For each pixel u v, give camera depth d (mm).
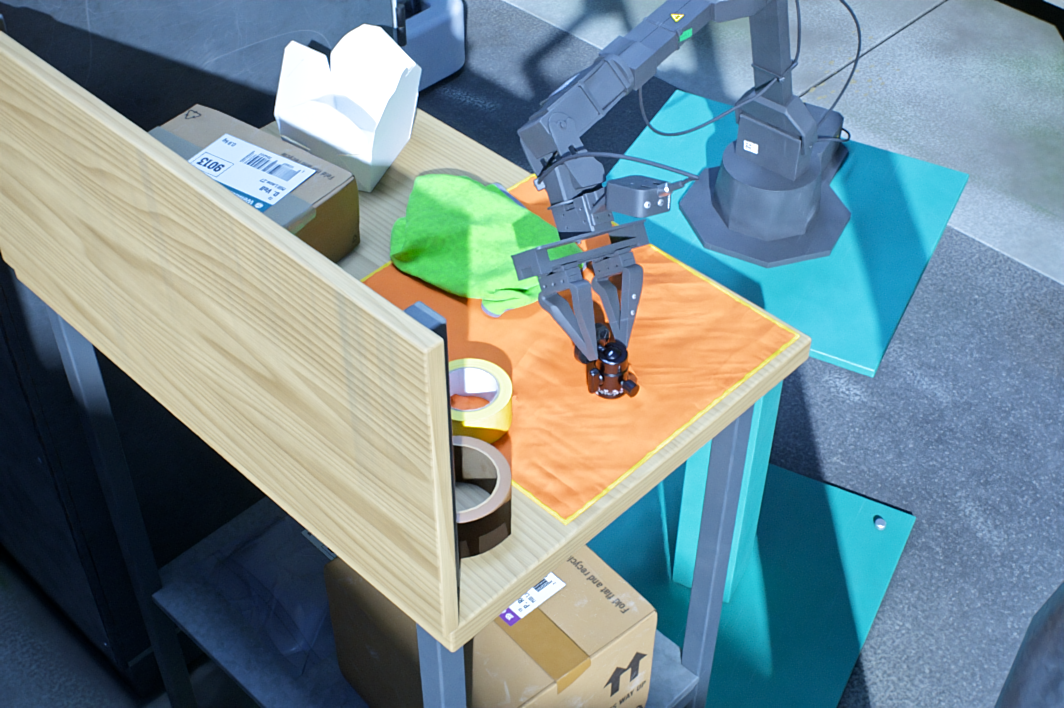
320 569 1839
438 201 1506
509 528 1211
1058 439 2544
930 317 2784
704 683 1798
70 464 1749
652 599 2265
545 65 3446
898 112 3315
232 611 1834
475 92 3356
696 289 1456
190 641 2154
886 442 2537
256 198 1416
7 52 1186
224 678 2163
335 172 1451
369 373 993
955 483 2466
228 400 1214
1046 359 2699
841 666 2173
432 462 994
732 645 2201
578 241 1317
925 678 2171
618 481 1264
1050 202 3065
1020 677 1090
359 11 1734
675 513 2396
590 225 1284
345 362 1011
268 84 1683
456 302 1438
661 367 1371
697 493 2126
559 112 1294
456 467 1250
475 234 1472
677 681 1762
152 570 1827
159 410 1822
